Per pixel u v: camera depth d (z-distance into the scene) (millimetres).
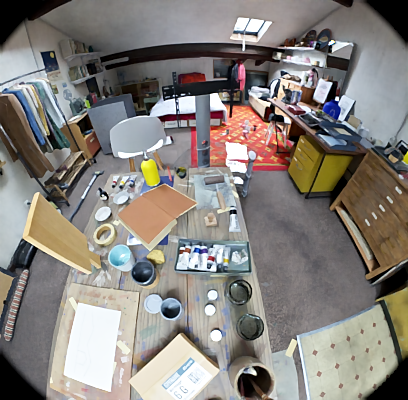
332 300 1017
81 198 1781
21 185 1334
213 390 298
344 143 1235
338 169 1509
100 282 509
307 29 1842
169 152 2472
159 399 241
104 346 357
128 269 531
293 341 859
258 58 3058
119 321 418
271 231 1504
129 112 2261
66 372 273
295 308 1021
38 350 684
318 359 739
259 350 370
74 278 507
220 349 380
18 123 970
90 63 2184
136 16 1632
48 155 1761
